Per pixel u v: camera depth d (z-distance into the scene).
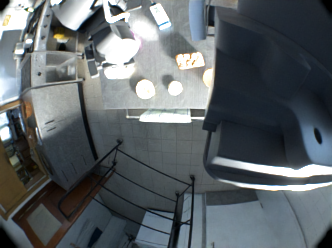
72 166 1.292
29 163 3.568
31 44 0.564
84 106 1.634
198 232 1.058
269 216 0.918
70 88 1.278
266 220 0.846
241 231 0.860
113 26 0.125
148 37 0.394
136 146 1.656
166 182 1.774
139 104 0.486
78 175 1.375
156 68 0.429
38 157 1.031
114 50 0.146
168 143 1.539
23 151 2.465
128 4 0.342
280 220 0.740
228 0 0.273
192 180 1.544
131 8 0.348
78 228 1.413
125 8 0.347
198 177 1.628
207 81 0.396
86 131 1.689
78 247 1.078
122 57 0.172
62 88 1.140
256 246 0.548
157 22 0.354
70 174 1.227
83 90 1.560
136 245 3.557
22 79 0.699
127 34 0.140
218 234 0.926
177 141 1.506
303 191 0.711
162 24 0.352
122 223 2.553
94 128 1.729
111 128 1.651
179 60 0.390
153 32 0.384
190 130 1.428
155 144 1.582
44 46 0.662
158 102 0.468
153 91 0.459
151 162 1.694
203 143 1.447
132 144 1.659
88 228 1.614
